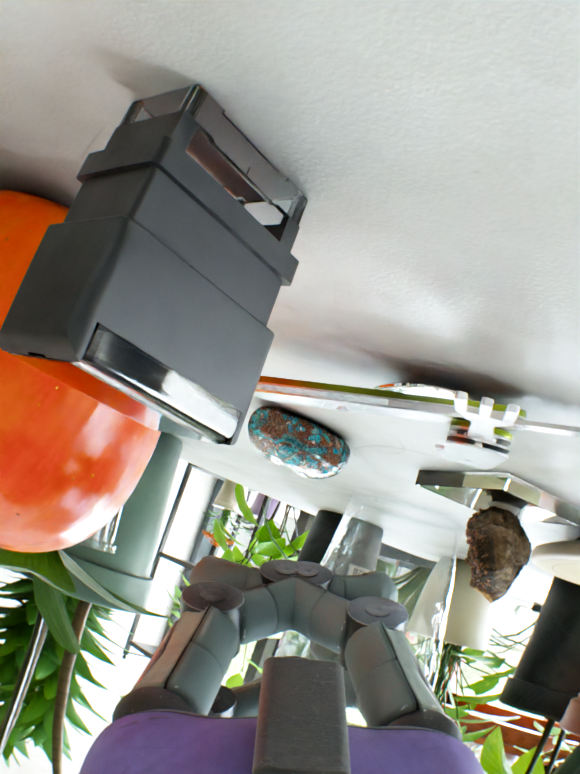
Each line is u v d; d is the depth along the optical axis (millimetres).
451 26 95
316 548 823
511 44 94
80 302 113
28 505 173
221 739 116
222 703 188
